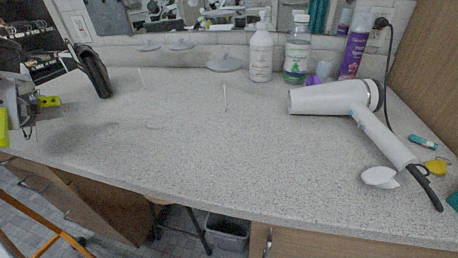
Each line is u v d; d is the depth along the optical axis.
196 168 0.317
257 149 0.350
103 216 0.625
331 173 0.296
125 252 0.909
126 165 0.324
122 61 0.781
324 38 0.567
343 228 0.228
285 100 0.492
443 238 0.200
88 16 0.701
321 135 0.374
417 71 0.433
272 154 0.338
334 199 0.257
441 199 0.242
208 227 0.777
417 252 0.271
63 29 0.753
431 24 0.394
